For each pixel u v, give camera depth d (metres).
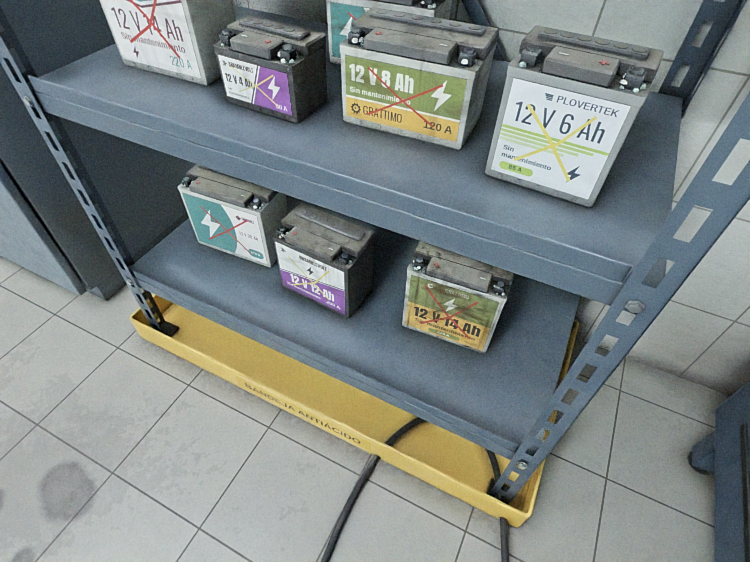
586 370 0.982
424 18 0.495
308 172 0.467
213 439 0.870
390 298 0.840
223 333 1.028
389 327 0.796
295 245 0.739
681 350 0.926
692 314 0.859
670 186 0.476
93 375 0.958
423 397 0.708
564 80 0.384
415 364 0.747
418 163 0.498
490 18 0.682
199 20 0.561
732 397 0.750
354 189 0.453
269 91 0.534
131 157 1.007
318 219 0.761
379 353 0.760
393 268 0.891
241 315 0.809
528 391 0.717
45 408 0.908
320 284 0.776
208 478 0.823
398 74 0.481
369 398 0.926
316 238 0.736
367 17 0.506
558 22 0.646
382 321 0.805
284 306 0.824
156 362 0.981
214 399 0.926
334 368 0.738
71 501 0.794
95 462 0.839
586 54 0.385
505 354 0.762
